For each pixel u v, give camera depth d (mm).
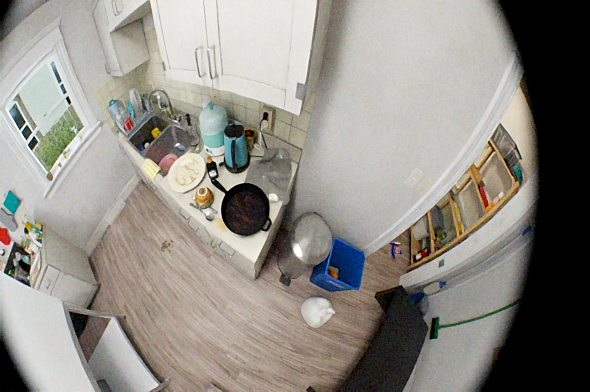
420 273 919
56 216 774
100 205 1433
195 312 1218
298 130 876
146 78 1370
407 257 1366
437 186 450
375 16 315
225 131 833
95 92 990
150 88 1456
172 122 1275
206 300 1295
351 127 675
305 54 321
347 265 1250
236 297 1329
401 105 445
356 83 534
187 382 803
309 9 242
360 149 710
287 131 925
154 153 1178
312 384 812
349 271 1167
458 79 181
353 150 741
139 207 1808
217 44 419
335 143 787
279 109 858
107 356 594
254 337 1119
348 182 885
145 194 1925
